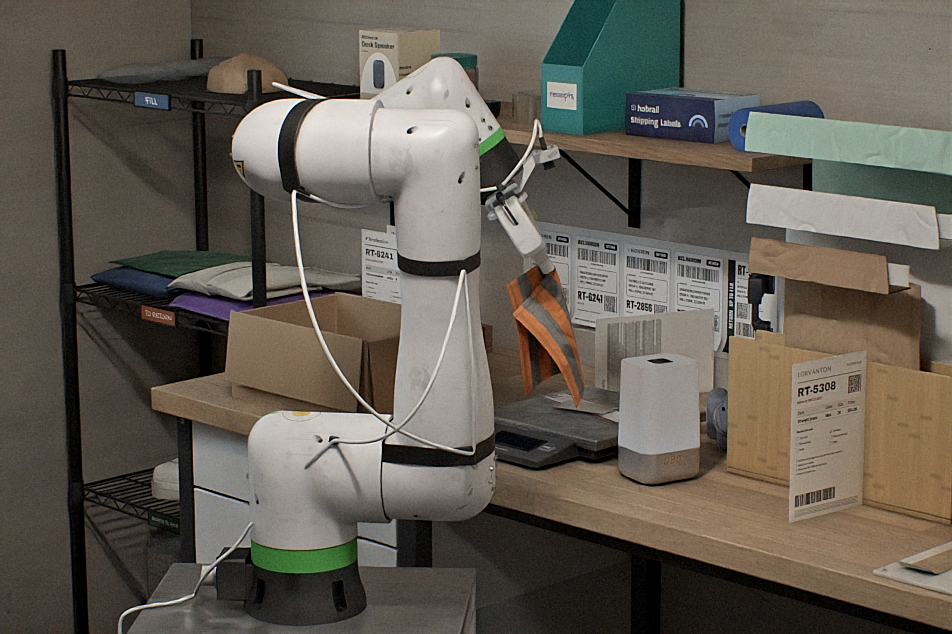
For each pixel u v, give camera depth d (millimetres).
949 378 3018
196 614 2914
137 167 4632
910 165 3031
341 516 2866
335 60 4377
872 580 2830
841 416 3096
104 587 4721
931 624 2775
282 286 4173
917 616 2788
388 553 3522
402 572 3078
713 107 3476
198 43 4616
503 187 3146
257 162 2723
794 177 3639
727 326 3778
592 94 3597
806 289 3178
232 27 4583
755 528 3043
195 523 3866
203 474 3830
